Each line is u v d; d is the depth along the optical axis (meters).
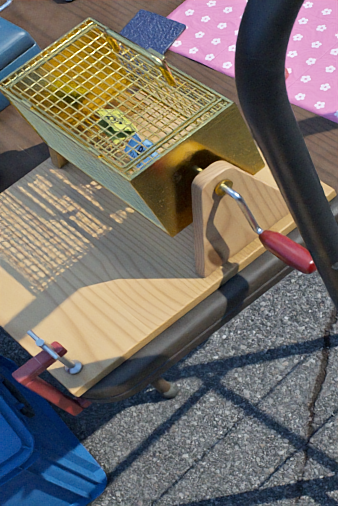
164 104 1.055
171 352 1.000
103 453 1.737
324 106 1.099
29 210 1.118
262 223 0.995
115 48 0.939
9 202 1.133
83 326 1.012
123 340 0.989
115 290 1.025
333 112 1.090
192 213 0.954
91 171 0.996
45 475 1.529
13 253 1.090
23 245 1.093
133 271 1.032
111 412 1.776
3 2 1.357
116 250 1.053
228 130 0.894
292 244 0.919
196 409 1.732
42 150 1.185
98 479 1.698
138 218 1.068
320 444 1.634
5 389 1.577
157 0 1.271
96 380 0.984
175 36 1.215
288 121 0.596
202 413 1.725
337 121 1.082
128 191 0.925
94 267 1.049
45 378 1.855
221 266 1.004
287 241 0.923
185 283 1.005
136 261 1.037
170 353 1.000
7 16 1.338
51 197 1.119
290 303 1.793
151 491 1.673
